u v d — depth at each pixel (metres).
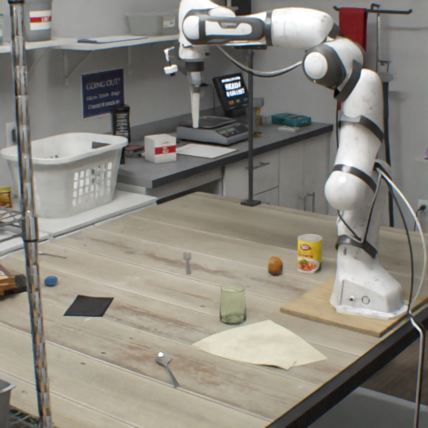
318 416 1.938
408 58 4.623
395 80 4.699
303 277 2.670
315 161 4.932
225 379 2.027
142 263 2.810
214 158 4.159
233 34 2.358
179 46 2.555
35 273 1.558
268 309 2.431
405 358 4.147
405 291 2.502
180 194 4.442
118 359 2.134
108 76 4.347
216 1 4.962
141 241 3.029
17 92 1.468
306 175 4.874
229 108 4.902
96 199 3.588
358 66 2.253
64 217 3.463
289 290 2.567
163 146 4.078
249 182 3.433
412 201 4.804
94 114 4.310
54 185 3.383
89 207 3.564
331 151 5.042
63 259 2.855
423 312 2.396
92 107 4.291
